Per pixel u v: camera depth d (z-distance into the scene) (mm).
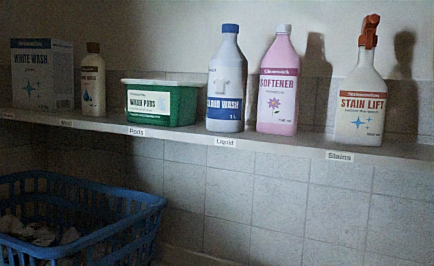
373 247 887
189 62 1050
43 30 1283
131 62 1139
